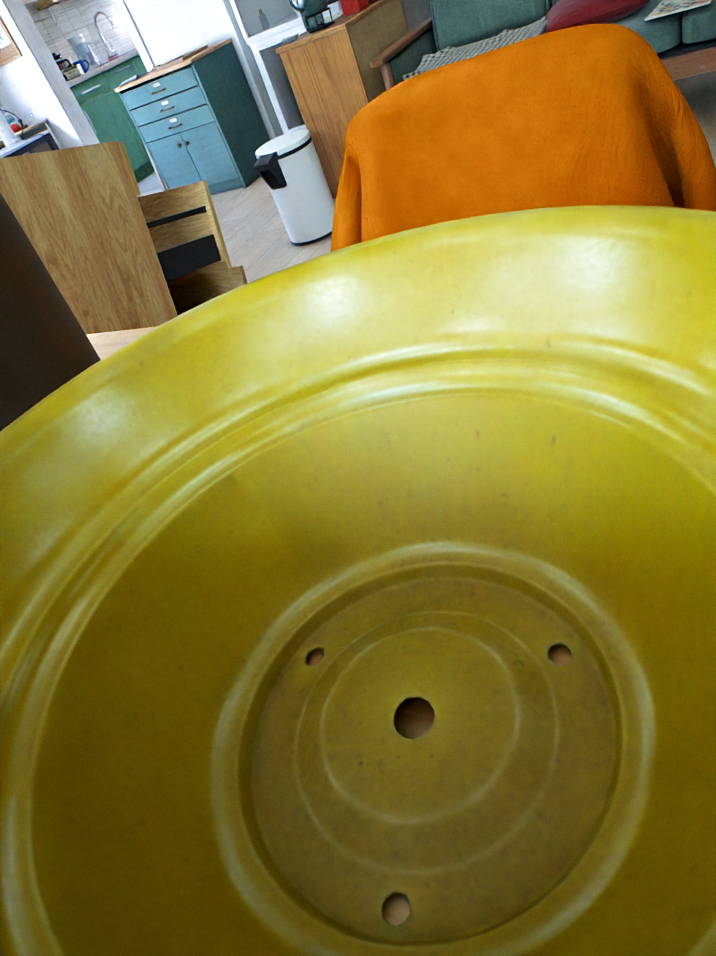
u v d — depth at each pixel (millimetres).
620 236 227
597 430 240
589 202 855
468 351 280
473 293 274
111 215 1825
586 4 2457
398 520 304
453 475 291
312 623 297
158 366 291
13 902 171
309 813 236
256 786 251
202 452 294
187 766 247
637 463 227
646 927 149
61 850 190
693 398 213
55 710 223
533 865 200
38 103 5159
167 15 4251
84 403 278
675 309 219
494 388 271
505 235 257
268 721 271
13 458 260
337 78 2857
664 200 807
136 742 239
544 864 199
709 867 144
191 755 251
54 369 351
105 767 225
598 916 172
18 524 257
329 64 2829
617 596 241
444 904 201
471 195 939
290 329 299
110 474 283
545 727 228
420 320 288
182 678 267
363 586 301
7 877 176
